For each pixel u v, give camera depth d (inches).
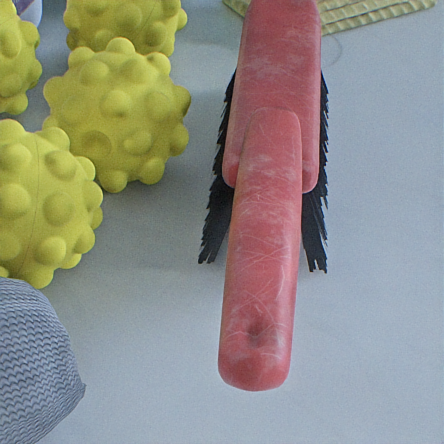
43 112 18.67
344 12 20.74
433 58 20.45
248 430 13.30
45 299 12.25
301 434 13.27
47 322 11.84
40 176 13.51
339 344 14.46
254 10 16.78
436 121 18.72
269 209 12.01
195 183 17.14
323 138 17.63
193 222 16.38
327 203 16.69
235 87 15.13
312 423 13.41
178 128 15.87
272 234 11.61
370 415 13.53
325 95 18.93
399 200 16.93
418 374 14.08
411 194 17.06
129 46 15.64
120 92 15.06
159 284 15.30
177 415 13.46
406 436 13.28
